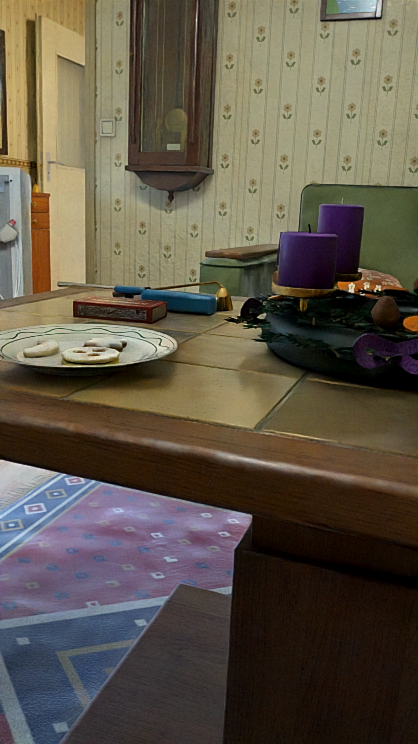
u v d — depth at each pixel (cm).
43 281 418.4
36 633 104.7
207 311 87.3
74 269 476.5
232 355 64.2
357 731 67.8
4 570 122.5
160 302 83.8
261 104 251.1
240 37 247.8
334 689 67.6
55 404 45.8
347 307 76.9
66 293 104.5
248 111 253.7
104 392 49.4
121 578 121.9
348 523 35.7
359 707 67.0
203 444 39.2
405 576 63.1
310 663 67.9
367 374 54.0
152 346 60.8
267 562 66.9
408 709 64.8
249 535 70.9
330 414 46.3
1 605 111.6
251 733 73.3
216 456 38.0
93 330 66.3
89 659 99.2
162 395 49.3
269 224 261.5
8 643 101.8
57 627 106.5
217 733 80.3
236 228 267.1
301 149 249.6
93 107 276.8
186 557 130.5
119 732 79.8
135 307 79.9
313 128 246.0
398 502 34.3
